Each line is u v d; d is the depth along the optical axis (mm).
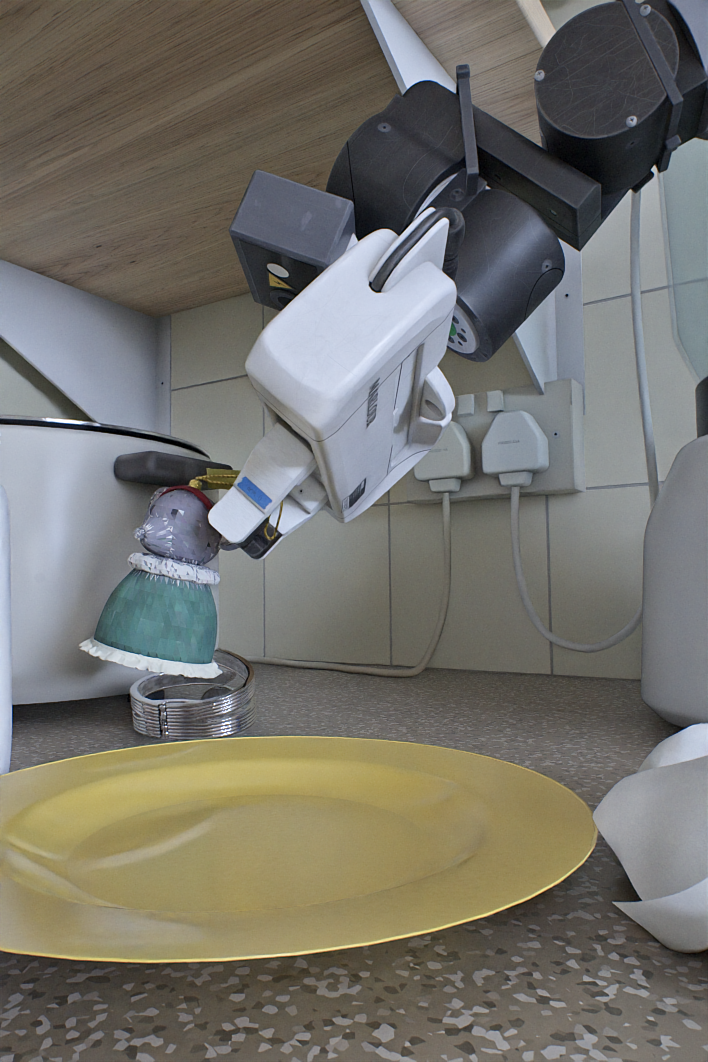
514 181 348
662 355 592
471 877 156
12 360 789
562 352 633
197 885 177
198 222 666
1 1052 126
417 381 320
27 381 802
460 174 347
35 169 582
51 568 414
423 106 350
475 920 172
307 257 324
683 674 367
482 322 328
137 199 626
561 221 350
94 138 543
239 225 328
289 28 439
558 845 172
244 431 820
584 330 626
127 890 175
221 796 250
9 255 730
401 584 705
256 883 177
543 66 323
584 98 317
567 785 286
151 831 216
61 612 415
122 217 656
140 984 146
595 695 514
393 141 346
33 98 500
